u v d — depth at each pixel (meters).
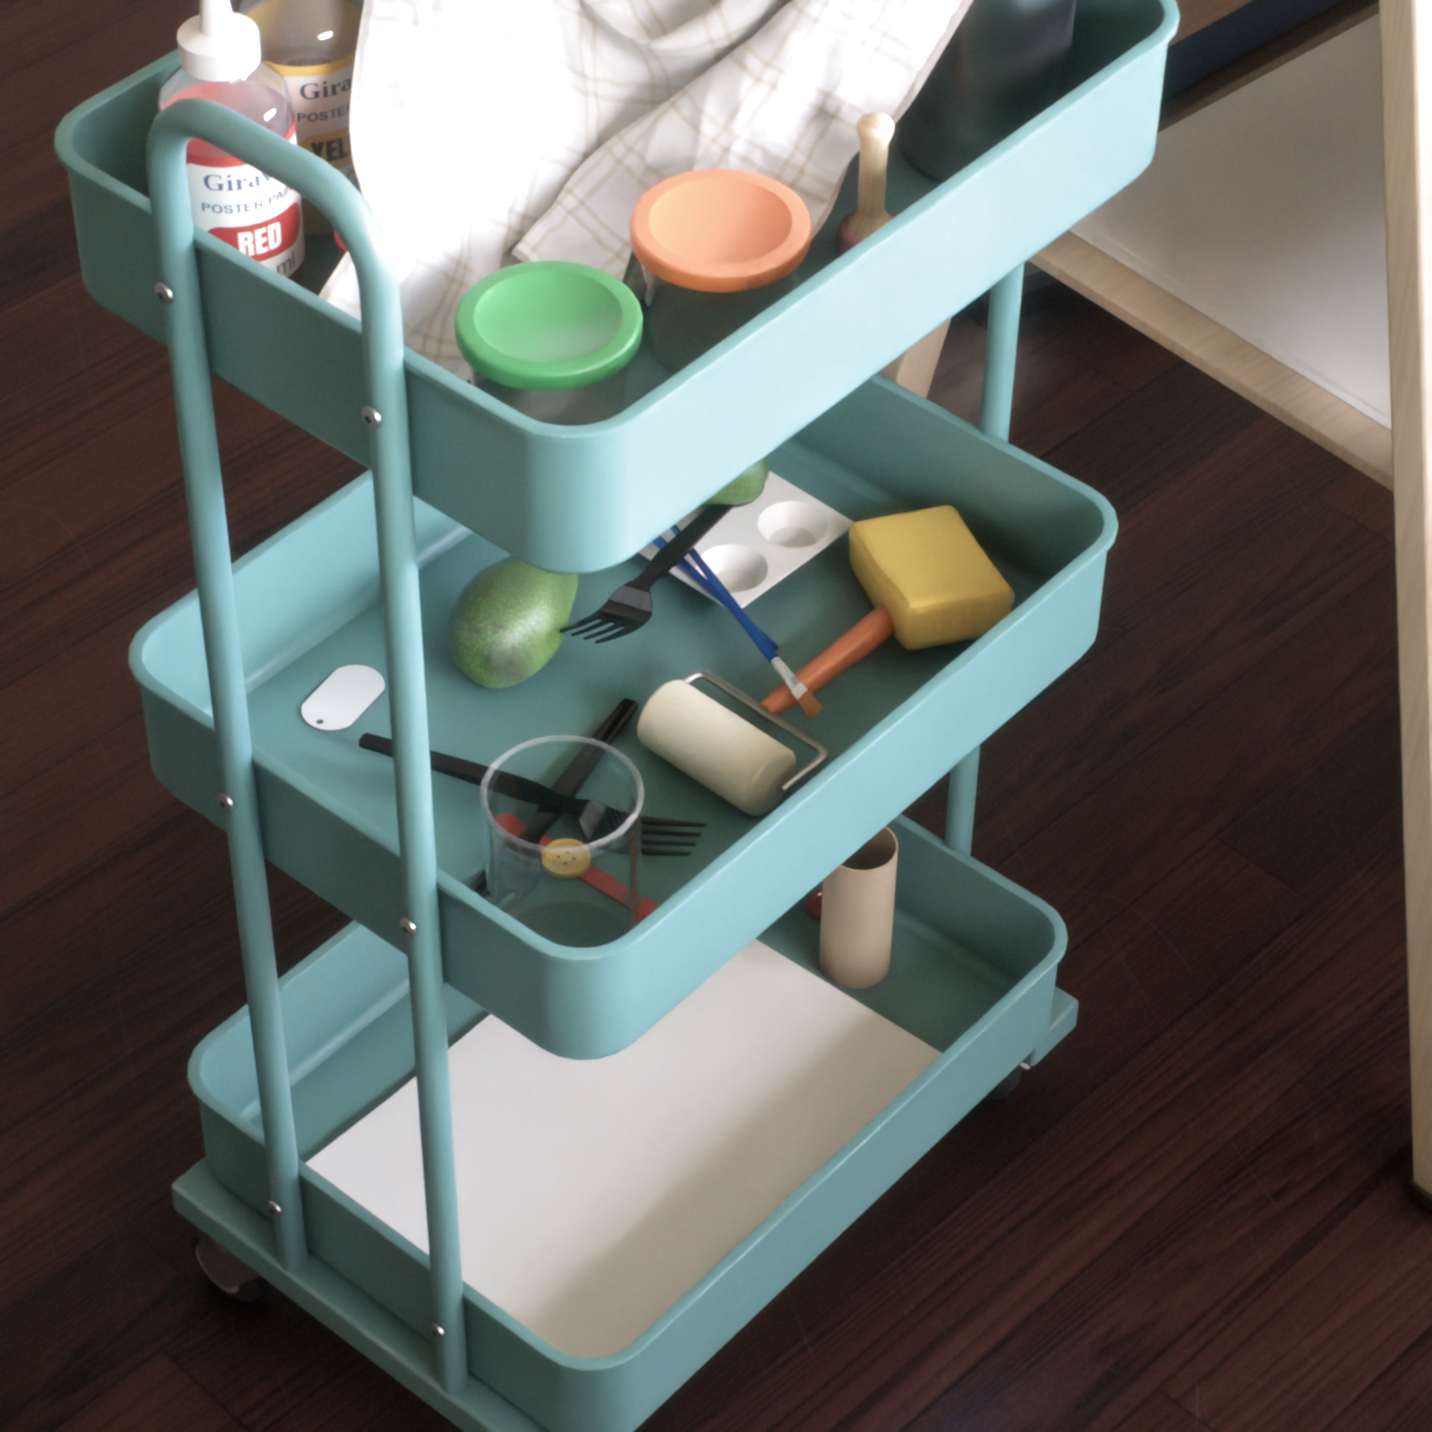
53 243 2.744
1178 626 2.447
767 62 1.522
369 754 1.761
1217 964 2.224
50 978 2.204
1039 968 1.979
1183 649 2.431
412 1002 1.653
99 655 2.413
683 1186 1.951
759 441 1.455
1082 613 1.792
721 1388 1.991
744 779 1.710
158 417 2.595
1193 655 2.426
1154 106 1.590
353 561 1.819
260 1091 1.819
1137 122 1.582
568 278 1.448
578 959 1.566
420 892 1.594
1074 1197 2.091
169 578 2.470
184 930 2.234
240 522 2.513
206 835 2.293
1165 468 2.568
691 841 1.721
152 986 2.200
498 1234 1.926
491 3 1.499
